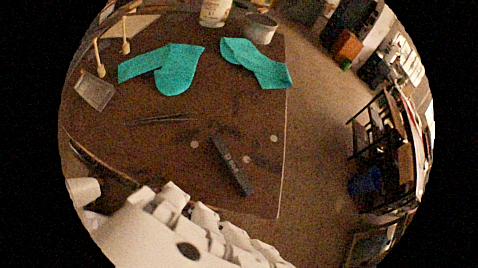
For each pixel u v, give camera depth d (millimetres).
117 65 251
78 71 203
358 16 1956
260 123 275
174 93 254
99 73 213
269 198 220
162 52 292
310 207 1259
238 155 239
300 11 3087
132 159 189
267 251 71
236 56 335
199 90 274
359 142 1581
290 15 3266
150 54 282
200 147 228
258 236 1048
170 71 242
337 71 2566
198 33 359
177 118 239
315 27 3628
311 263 981
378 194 1266
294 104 1770
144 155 198
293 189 1304
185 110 249
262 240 1037
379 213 1261
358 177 1347
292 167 1401
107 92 201
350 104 2176
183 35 342
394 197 982
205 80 288
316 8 2888
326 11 4578
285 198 1249
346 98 2213
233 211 199
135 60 265
